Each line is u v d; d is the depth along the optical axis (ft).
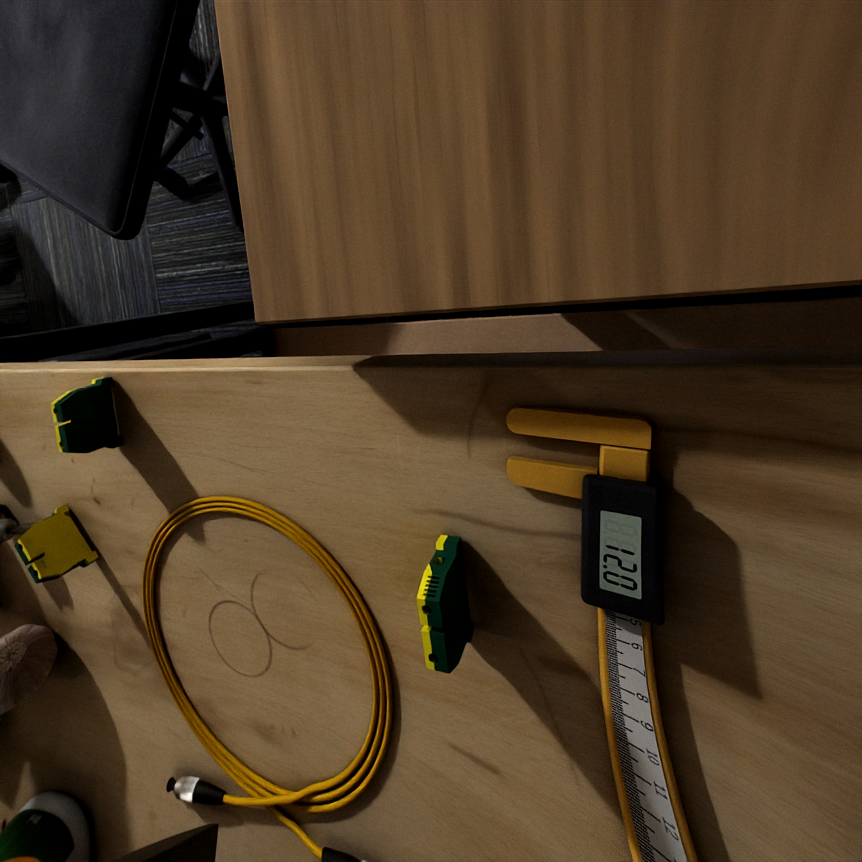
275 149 0.761
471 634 0.837
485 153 0.622
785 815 0.712
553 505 0.766
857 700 0.661
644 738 0.743
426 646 0.746
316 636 1.017
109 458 1.247
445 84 0.634
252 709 1.130
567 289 0.600
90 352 3.339
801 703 0.680
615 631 0.735
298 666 1.050
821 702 0.673
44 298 5.563
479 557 0.833
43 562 1.228
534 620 0.804
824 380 0.612
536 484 0.757
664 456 0.689
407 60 0.651
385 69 0.666
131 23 2.455
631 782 0.762
